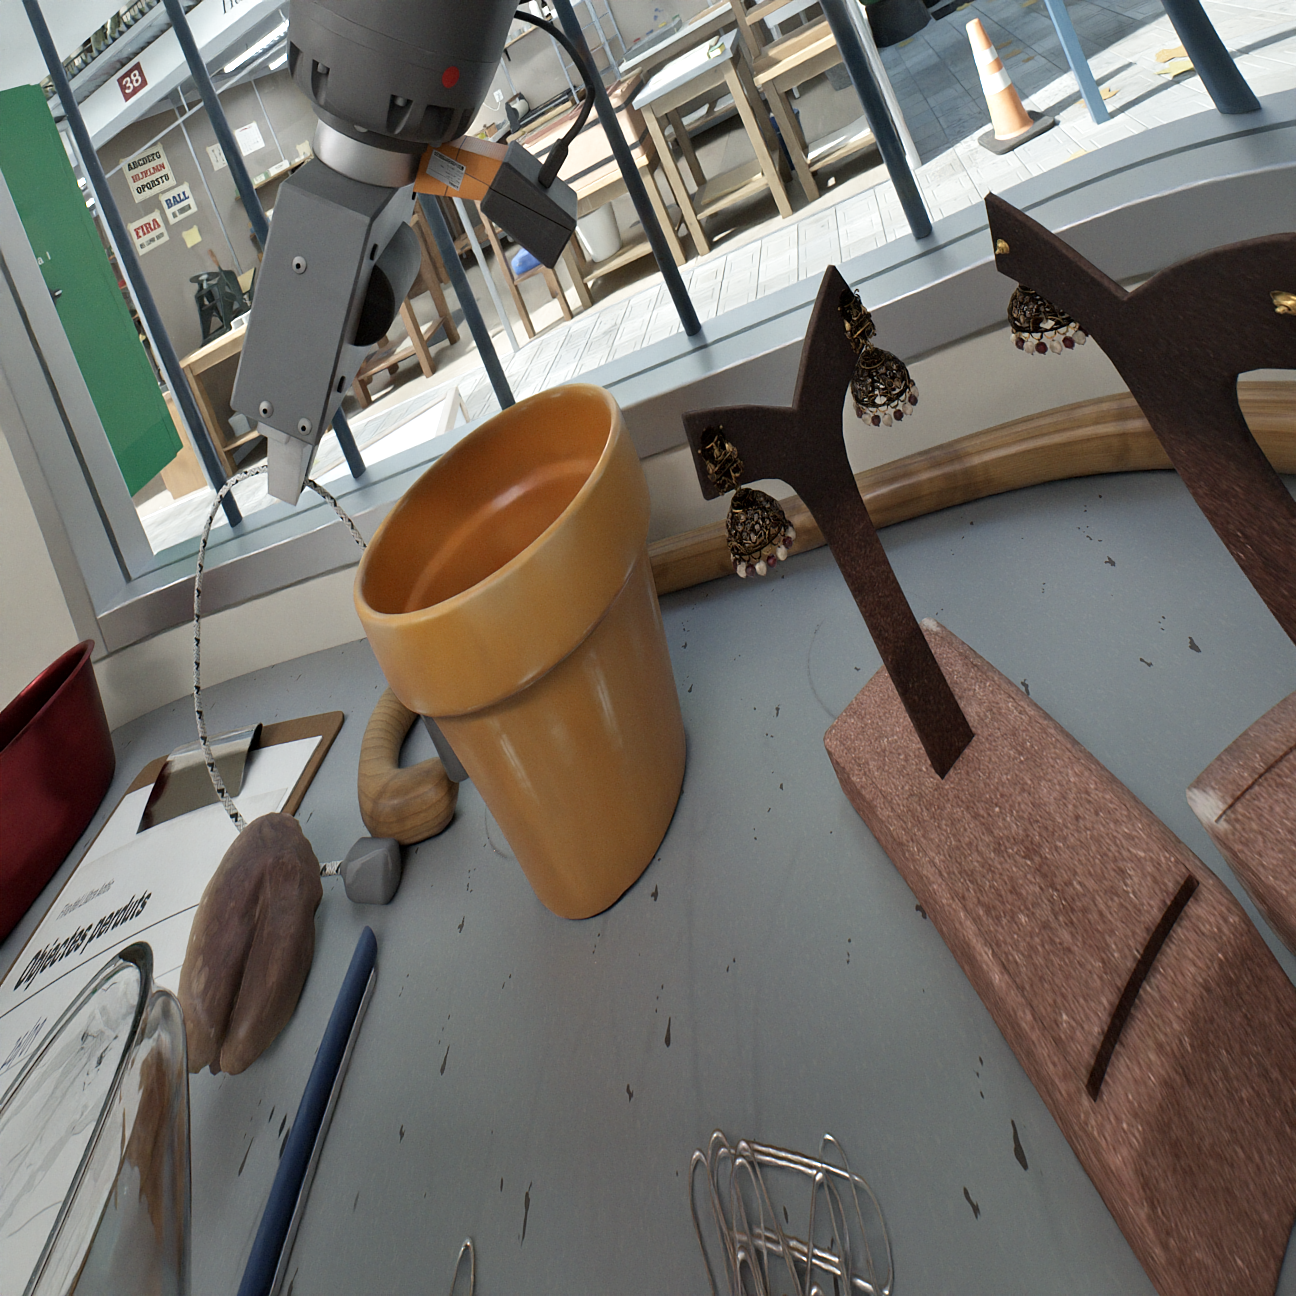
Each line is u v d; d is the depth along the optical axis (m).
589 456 0.402
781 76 4.041
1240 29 3.201
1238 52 3.043
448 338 5.471
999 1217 0.244
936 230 0.453
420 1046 0.330
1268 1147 0.239
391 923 0.370
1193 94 2.900
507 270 4.621
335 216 0.316
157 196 6.085
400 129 0.327
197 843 0.492
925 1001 0.263
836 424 0.282
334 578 0.588
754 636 0.384
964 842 0.264
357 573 0.351
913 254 0.444
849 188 3.940
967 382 0.413
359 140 0.339
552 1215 0.282
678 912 0.303
